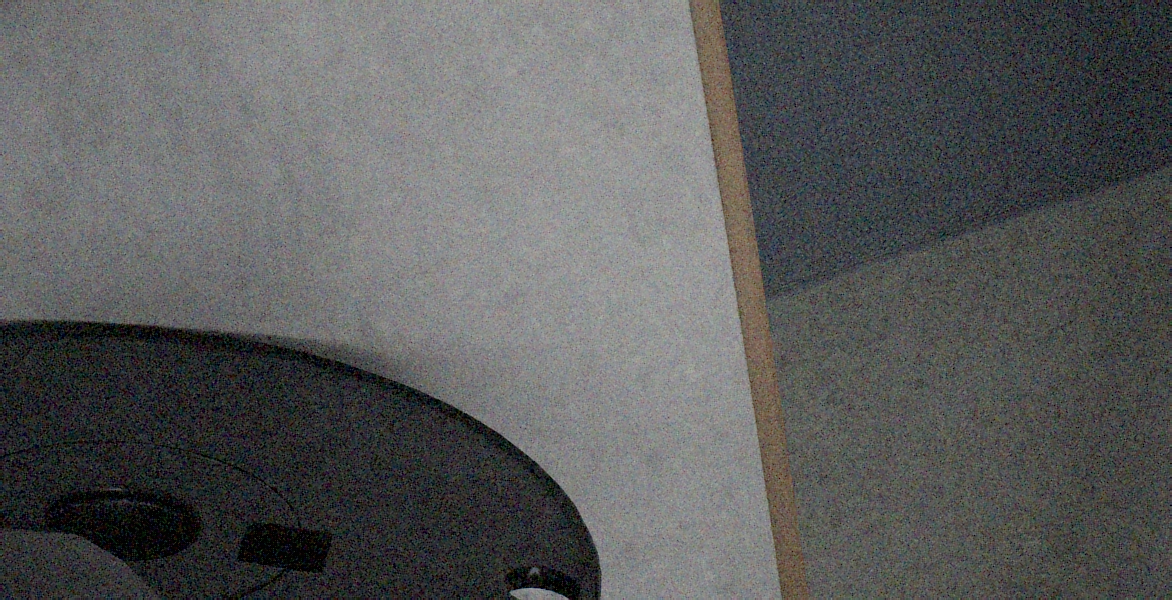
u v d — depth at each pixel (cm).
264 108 29.4
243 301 30.1
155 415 27.9
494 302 30.4
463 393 30.7
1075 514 115.8
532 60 29.4
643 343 30.7
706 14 29.5
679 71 29.6
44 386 28.3
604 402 30.9
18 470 26.2
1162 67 58.7
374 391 29.1
